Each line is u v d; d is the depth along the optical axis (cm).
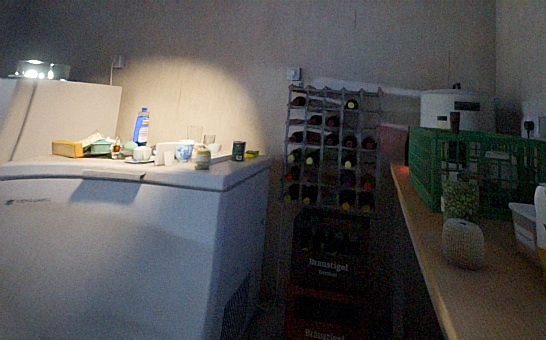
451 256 61.1
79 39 233.0
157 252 128.1
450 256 61.3
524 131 147.6
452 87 187.1
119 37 228.1
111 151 154.2
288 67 199.5
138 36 225.7
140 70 221.8
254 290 167.0
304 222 163.1
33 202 139.2
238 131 204.6
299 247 162.0
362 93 170.8
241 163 155.6
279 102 202.8
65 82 176.7
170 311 124.3
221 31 216.0
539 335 47.5
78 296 130.7
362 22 201.0
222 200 127.4
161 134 212.9
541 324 49.6
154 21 225.3
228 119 206.8
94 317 128.6
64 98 176.8
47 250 135.3
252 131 203.1
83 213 135.4
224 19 216.8
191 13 221.4
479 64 186.4
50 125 171.5
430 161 100.6
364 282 153.9
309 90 176.1
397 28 196.9
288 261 189.0
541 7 137.9
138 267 128.6
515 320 48.8
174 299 124.6
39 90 165.8
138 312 126.2
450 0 194.0
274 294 187.8
